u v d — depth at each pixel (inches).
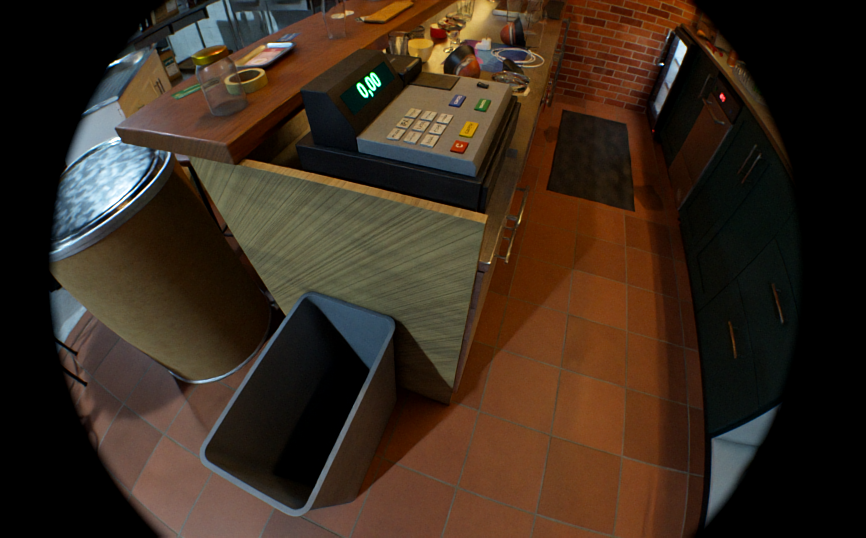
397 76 29.95
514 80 39.82
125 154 36.46
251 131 24.79
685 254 72.70
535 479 45.99
